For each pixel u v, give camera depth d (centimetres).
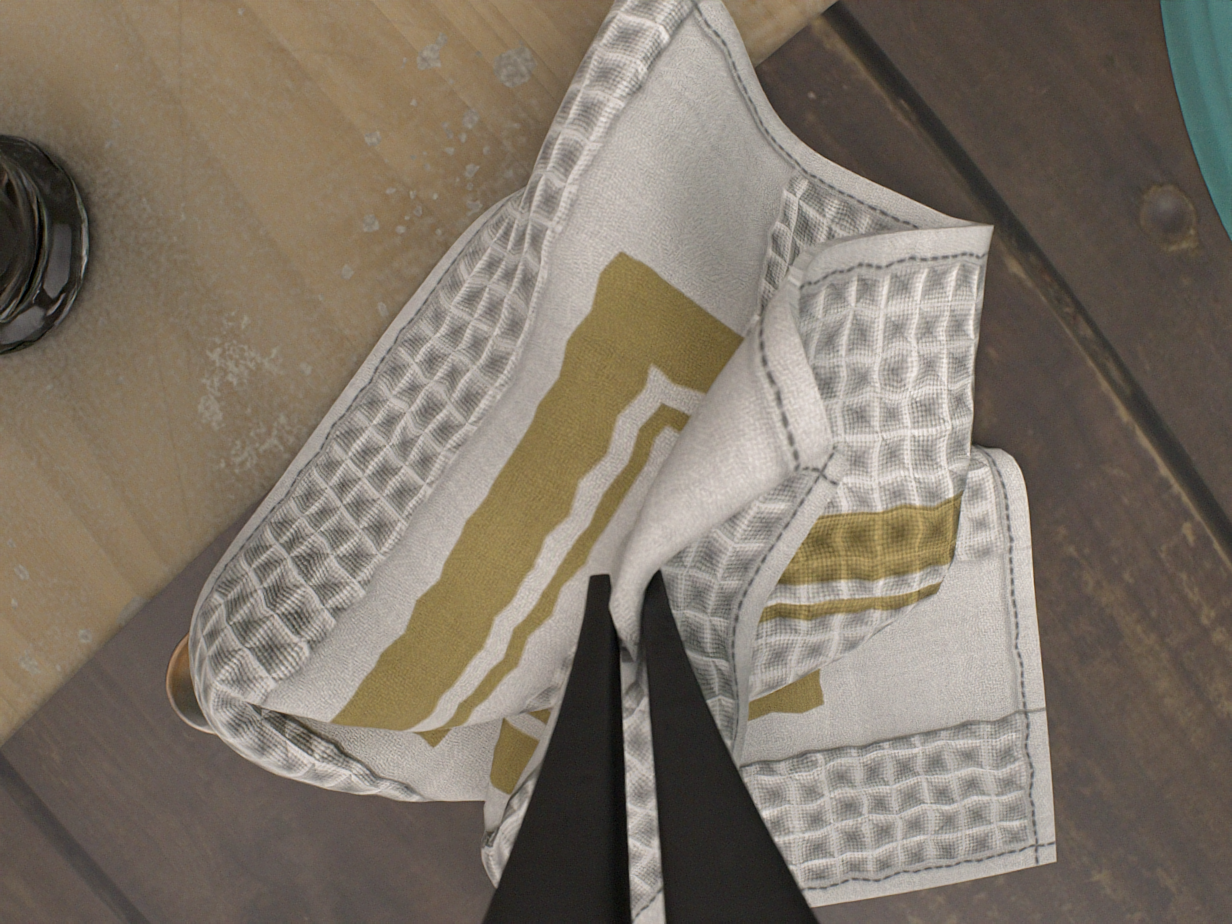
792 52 16.6
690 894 7.6
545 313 14.0
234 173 17.4
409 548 14.9
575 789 8.9
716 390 11.2
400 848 18.6
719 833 8.2
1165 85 16.4
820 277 12.5
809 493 14.6
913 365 14.7
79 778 18.7
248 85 17.2
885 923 18.5
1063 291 16.9
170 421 18.0
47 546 18.4
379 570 15.1
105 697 18.4
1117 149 16.6
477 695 15.0
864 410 14.7
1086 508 17.4
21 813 18.9
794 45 16.5
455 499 14.6
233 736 15.1
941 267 14.2
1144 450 17.2
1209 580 17.4
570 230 13.5
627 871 9.1
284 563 16.0
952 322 14.8
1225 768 17.9
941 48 16.5
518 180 17.2
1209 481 17.2
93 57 17.2
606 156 13.3
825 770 17.8
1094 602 17.6
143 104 17.3
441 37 17.0
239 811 18.6
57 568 18.4
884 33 16.5
